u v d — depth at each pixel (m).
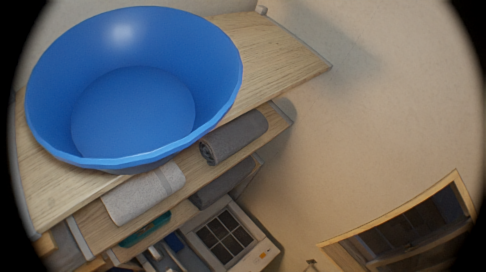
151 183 0.392
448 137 0.357
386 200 0.565
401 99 0.429
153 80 0.311
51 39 0.233
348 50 0.478
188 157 0.528
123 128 0.252
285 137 0.770
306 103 0.646
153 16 0.281
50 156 0.192
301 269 1.126
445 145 0.370
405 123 0.443
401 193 0.517
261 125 0.568
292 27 0.556
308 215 0.865
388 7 0.347
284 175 0.863
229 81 0.239
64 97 0.216
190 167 0.515
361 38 0.437
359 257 0.881
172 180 0.416
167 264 0.881
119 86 0.285
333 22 0.467
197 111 0.296
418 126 0.418
